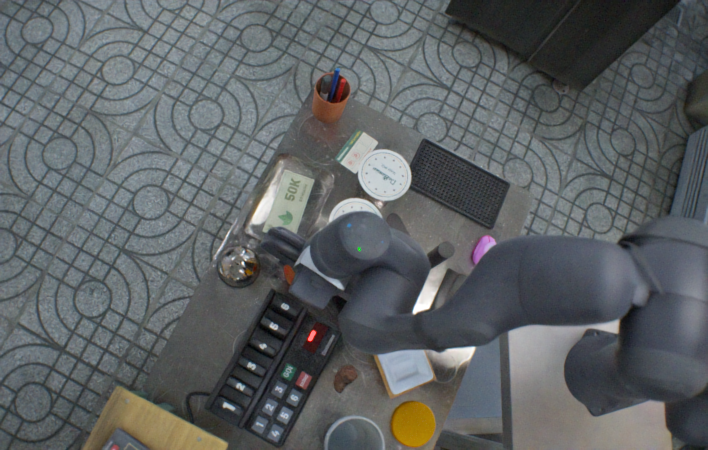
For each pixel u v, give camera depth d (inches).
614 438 44.99
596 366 42.15
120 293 76.13
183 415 40.14
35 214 76.84
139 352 74.59
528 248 25.74
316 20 91.98
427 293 45.43
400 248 32.45
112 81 83.69
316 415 41.67
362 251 30.83
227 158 83.50
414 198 47.34
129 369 73.81
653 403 46.33
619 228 91.26
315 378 41.30
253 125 85.48
